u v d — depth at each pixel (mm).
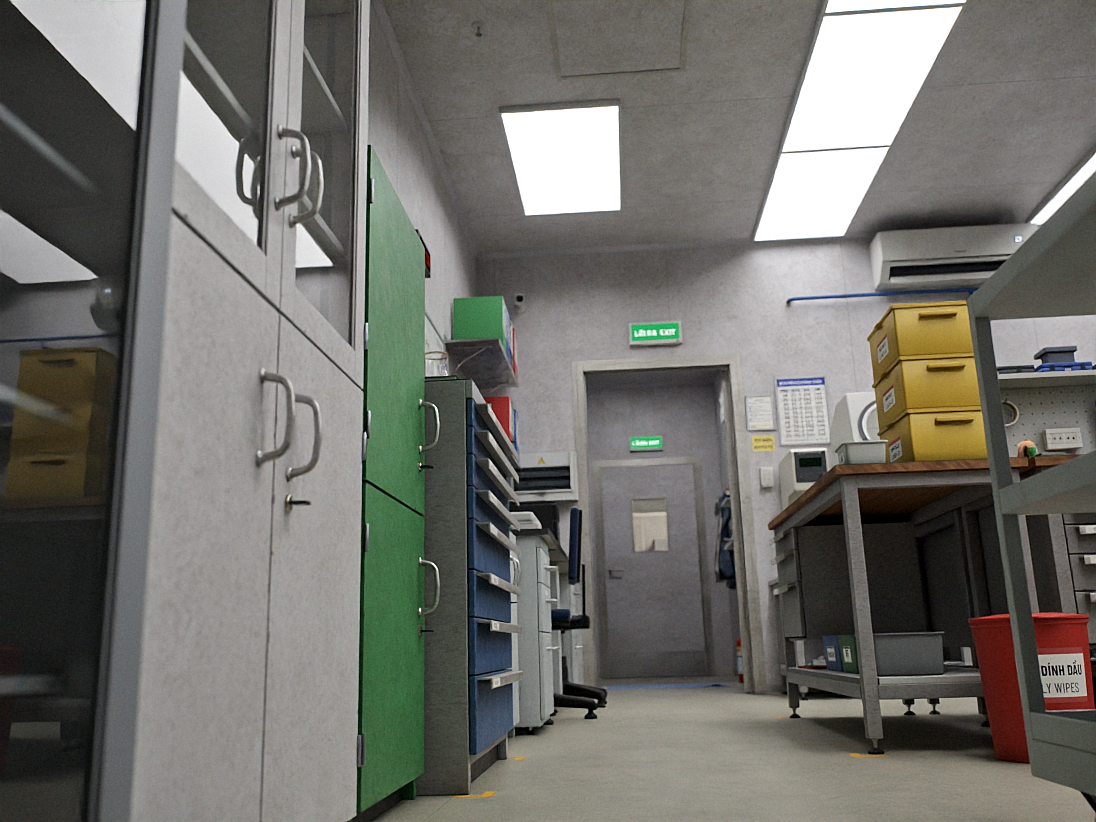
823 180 5641
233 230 1202
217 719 1089
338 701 1540
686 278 6497
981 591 3395
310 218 1418
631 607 9539
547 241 6456
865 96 4779
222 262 1163
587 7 4103
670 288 6489
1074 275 1417
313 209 1416
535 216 6076
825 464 5616
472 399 2372
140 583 807
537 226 6221
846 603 3686
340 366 1641
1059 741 1348
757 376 6304
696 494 9749
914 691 2709
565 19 4177
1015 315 1587
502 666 2685
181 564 1019
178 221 1050
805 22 4247
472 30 4232
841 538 3743
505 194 5769
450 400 2373
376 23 4047
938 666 2799
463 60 4445
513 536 3631
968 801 1877
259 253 1288
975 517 3455
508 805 1997
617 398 10044
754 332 6374
